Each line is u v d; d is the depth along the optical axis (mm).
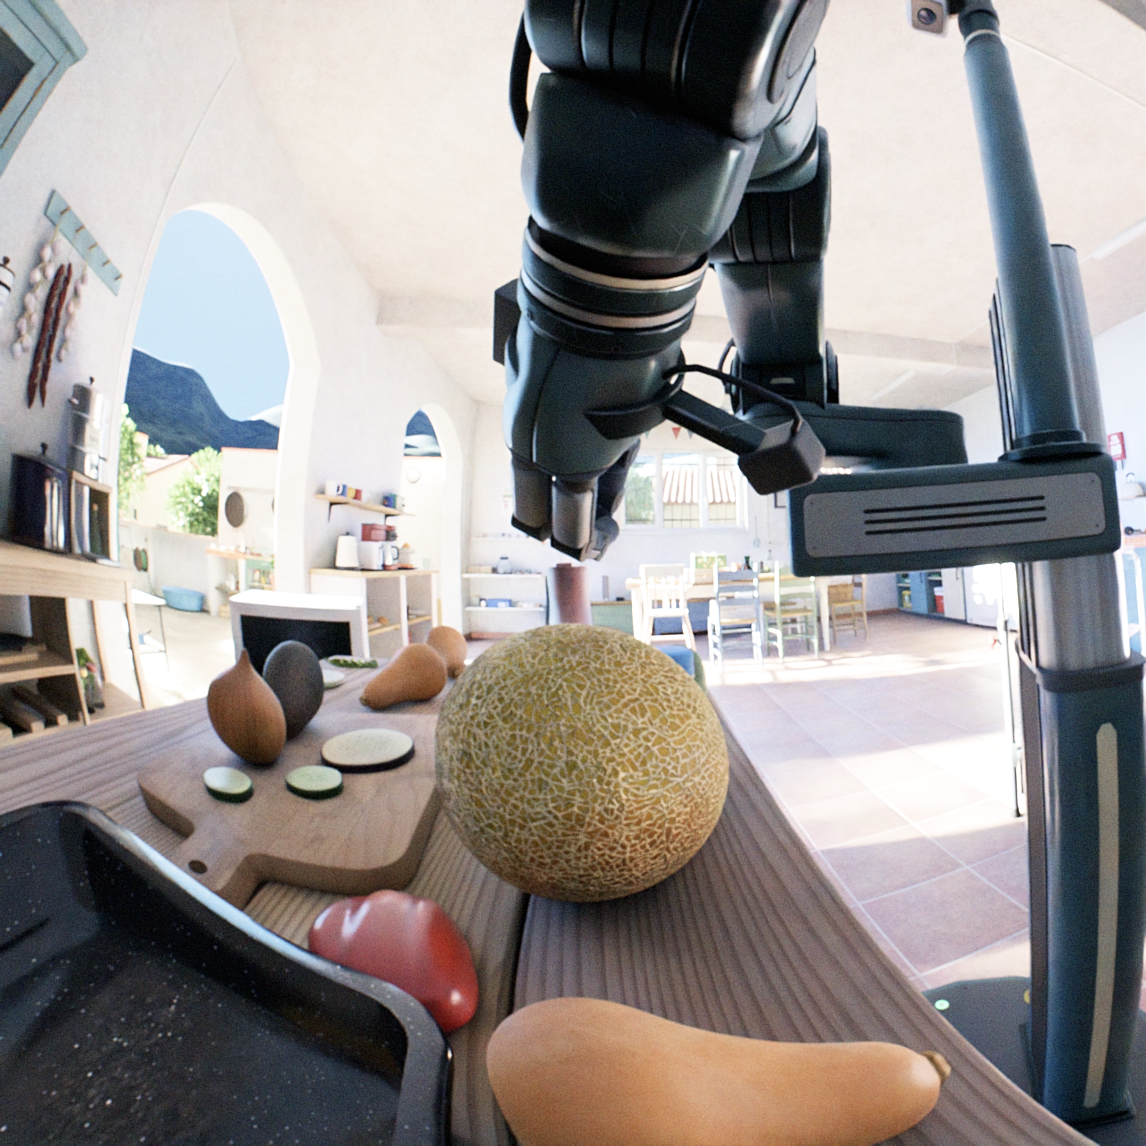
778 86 121
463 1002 80
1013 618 5521
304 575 2028
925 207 3128
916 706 3195
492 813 145
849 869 1407
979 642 5169
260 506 4037
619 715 190
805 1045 89
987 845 1508
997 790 1922
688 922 180
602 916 173
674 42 97
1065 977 387
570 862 152
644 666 222
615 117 112
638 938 162
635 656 223
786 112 169
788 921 188
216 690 135
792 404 178
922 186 2920
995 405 6963
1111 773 426
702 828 205
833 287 4069
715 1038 78
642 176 117
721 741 237
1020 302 450
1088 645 464
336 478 2523
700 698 240
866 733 2735
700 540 6949
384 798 195
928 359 5262
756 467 183
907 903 1216
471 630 5307
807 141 256
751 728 2840
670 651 319
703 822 204
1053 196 3062
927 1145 67
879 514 410
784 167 260
